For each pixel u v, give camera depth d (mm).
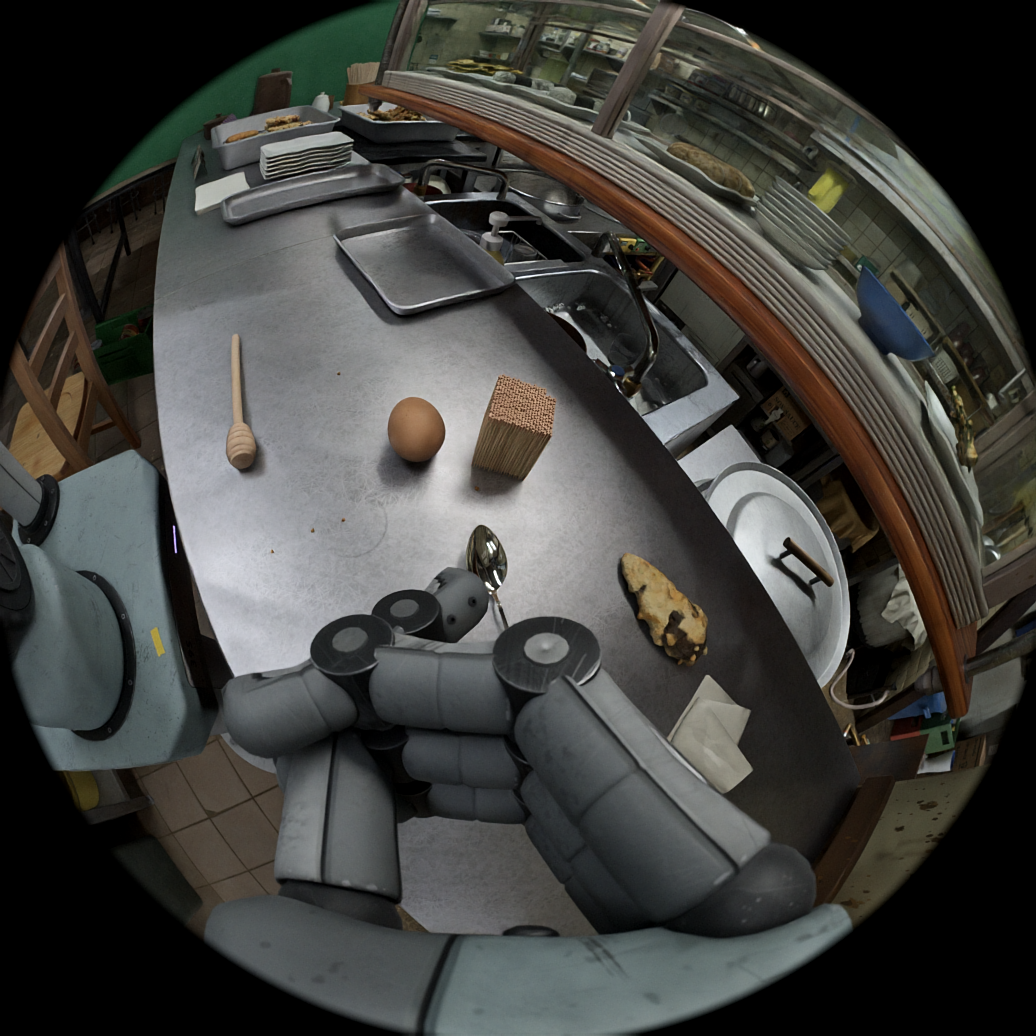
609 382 421
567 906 195
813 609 628
